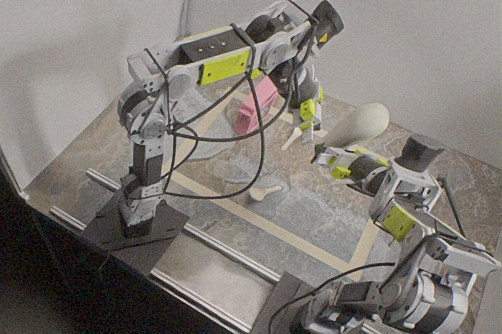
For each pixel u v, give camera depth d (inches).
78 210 39.21
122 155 42.63
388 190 26.23
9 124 33.11
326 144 31.29
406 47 38.76
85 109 42.21
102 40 38.05
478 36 34.84
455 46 36.39
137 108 22.20
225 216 39.21
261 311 34.63
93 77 40.19
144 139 24.29
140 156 27.26
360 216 39.52
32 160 38.86
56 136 40.21
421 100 41.83
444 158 43.30
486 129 40.37
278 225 38.83
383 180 25.49
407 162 24.87
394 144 44.13
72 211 39.14
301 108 26.17
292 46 22.10
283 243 37.89
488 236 38.70
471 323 34.48
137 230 35.07
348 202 40.29
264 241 37.95
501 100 37.62
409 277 18.27
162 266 36.50
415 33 37.40
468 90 38.57
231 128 44.79
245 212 39.47
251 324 34.06
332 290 27.54
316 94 26.52
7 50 28.60
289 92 22.20
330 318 26.96
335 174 28.75
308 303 30.88
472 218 39.66
